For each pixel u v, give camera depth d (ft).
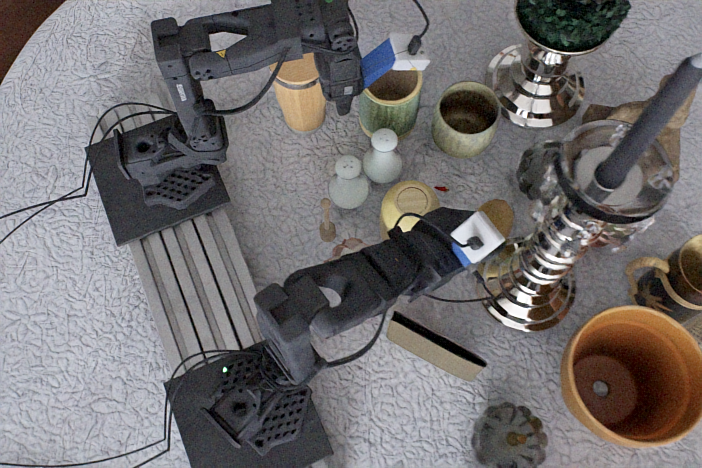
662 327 2.407
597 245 2.854
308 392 2.493
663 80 2.637
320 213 2.966
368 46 3.265
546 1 2.485
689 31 3.274
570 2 2.452
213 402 2.484
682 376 2.399
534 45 2.639
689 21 3.294
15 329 2.793
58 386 2.716
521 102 3.045
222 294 2.704
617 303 2.811
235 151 3.076
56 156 3.070
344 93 2.440
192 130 2.374
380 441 2.631
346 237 2.926
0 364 2.744
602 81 3.183
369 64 2.341
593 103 3.142
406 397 2.688
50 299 2.839
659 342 2.455
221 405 2.301
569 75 3.079
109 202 2.824
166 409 2.439
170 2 3.365
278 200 2.989
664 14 3.310
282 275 2.869
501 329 2.778
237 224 2.952
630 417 2.598
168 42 2.137
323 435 2.490
